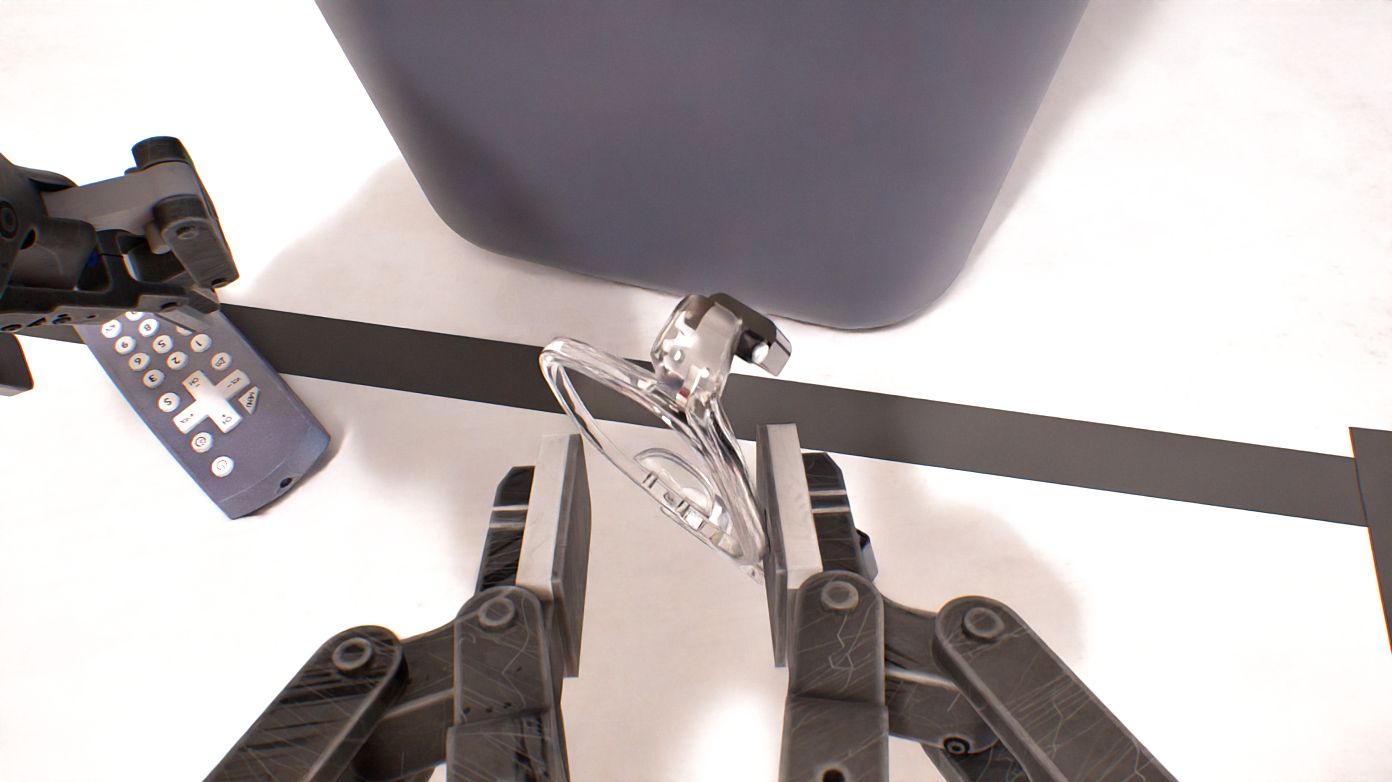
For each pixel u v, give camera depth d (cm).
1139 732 32.5
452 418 38.2
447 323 40.2
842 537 14.7
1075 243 41.6
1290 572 34.9
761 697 33.2
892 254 31.6
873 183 27.8
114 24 48.6
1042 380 38.6
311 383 39.0
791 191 29.1
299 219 42.8
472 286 41.0
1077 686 11.7
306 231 42.5
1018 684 11.8
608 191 31.8
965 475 36.8
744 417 38.0
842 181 28.0
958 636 12.4
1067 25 23.9
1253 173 43.2
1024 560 35.3
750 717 32.9
